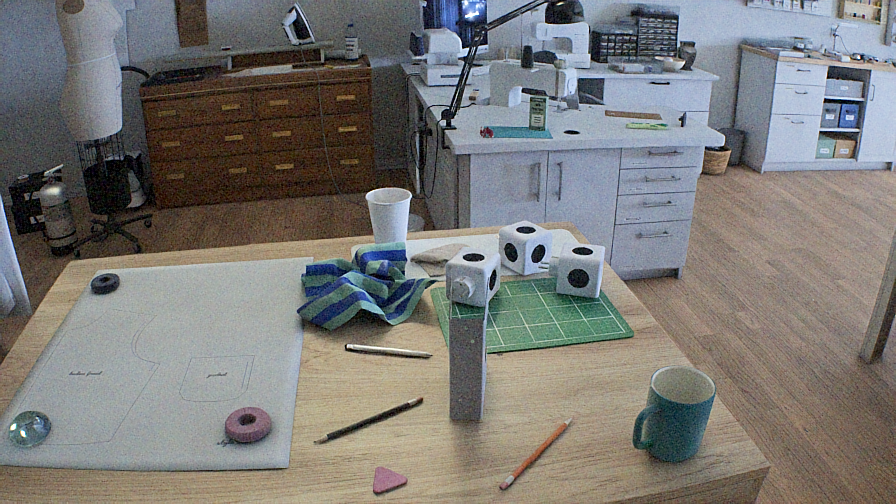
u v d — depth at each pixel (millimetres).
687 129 2869
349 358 1001
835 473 1911
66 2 2815
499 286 1177
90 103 3067
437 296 1168
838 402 2248
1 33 3753
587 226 2943
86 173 3435
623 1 4458
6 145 4095
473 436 842
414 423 865
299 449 816
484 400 909
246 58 4005
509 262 1252
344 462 796
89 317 1098
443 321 1093
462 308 1131
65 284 1213
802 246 3523
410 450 818
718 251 3462
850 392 2296
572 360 993
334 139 4062
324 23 4203
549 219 2896
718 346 2635
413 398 914
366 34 4284
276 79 3831
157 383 931
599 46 4417
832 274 3204
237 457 795
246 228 3769
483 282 1107
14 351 989
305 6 4131
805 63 4344
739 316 2847
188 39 4071
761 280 3155
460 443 830
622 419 865
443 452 814
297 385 938
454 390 851
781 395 2315
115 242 3617
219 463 784
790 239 3610
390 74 4430
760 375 2438
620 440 827
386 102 4511
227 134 3925
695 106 4298
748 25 4673
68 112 3073
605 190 2881
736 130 4890
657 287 3104
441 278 1231
